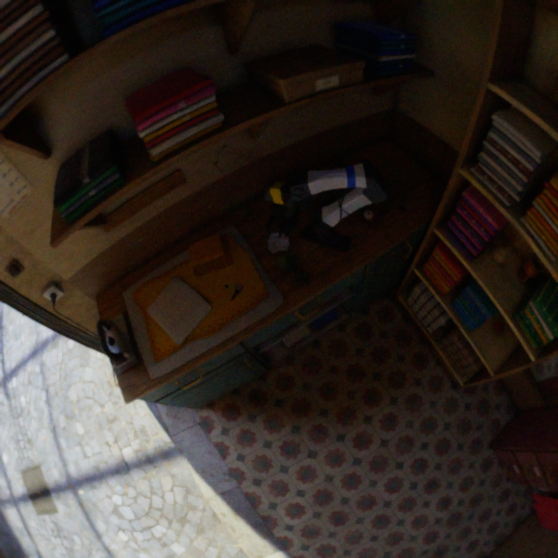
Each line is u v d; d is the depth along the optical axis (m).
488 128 0.675
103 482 1.454
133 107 0.561
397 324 1.791
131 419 1.700
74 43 0.373
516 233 0.947
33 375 1.930
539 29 0.277
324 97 0.729
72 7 0.292
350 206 0.942
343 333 1.821
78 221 0.614
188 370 1.002
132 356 1.009
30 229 0.733
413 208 1.185
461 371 1.405
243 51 0.710
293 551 1.161
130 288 1.181
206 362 1.066
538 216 0.577
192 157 0.969
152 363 1.006
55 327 1.253
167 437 1.625
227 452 1.552
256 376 1.655
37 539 1.007
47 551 0.951
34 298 0.951
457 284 1.331
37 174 0.621
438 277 1.288
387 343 1.746
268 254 1.168
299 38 0.743
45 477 1.427
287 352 1.725
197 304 1.082
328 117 1.132
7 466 1.423
